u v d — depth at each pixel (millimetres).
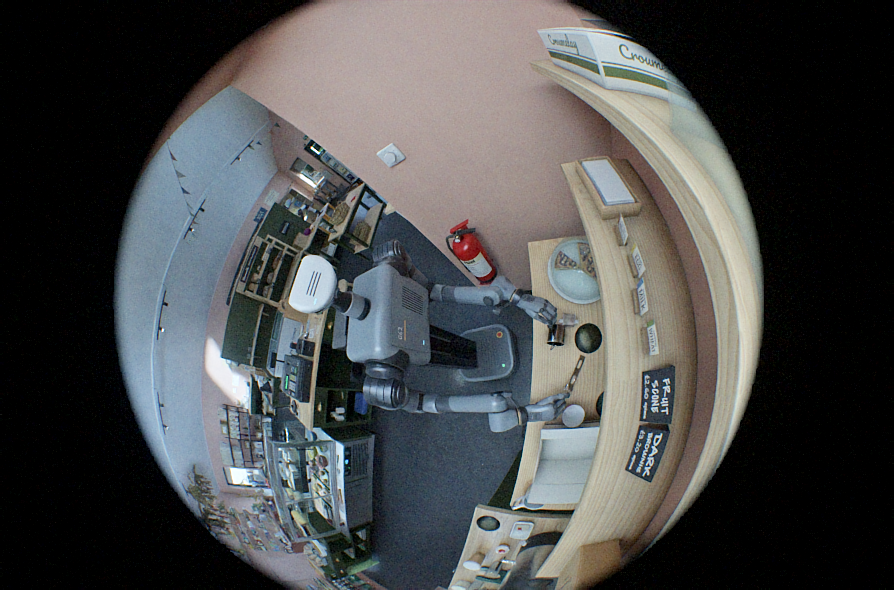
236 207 3193
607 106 79
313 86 292
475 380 1466
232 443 2510
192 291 2137
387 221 3339
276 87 229
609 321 298
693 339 161
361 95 374
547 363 696
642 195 290
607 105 78
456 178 725
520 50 192
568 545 121
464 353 1342
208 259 2605
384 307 529
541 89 302
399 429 1916
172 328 1411
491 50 216
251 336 2506
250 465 2683
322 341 1705
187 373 1784
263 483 4147
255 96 213
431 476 1536
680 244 203
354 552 967
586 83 91
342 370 2371
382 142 569
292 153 4020
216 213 2438
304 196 5313
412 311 625
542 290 798
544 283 802
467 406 607
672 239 229
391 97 395
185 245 1629
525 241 1063
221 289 3274
